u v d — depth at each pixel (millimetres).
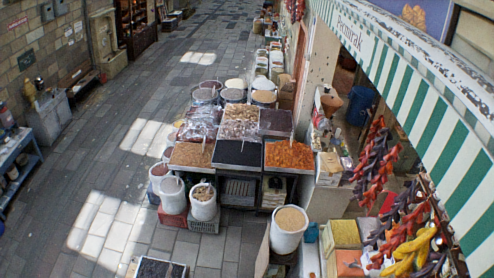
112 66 6808
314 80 3469
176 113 5718
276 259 2583
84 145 4657
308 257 2552
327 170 2970
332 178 3028
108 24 6709
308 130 3853
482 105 405
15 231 2886
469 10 499
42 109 4079
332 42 3114
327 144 3658
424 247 992
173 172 3456
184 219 3396
